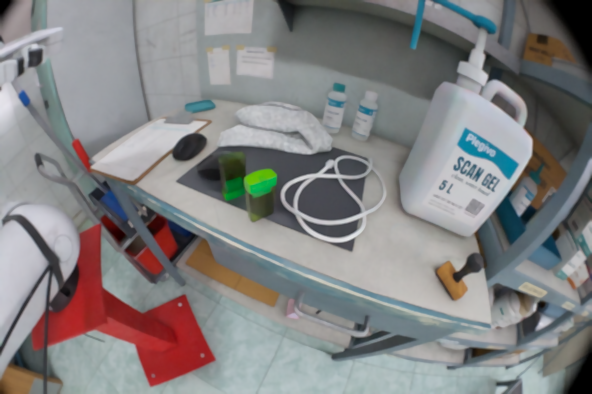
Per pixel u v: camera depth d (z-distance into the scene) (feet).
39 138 2.030
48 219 0.453
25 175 1.875
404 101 1.524
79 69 1.424
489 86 0.516
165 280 3.289
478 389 1.592
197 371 2.294
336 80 1.684
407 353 2.255
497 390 1.315
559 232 0.688
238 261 1.050
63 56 1.049
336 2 0.995
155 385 1.924
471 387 1.703
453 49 0.961
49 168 2.540
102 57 1.680
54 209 0.514
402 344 1.150
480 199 0.748
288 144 1.422
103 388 1.530
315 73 1.716
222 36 1.723
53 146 2.492
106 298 1.315
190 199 1.023
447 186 0.819
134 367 2.049
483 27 0.337
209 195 1.044
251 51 1.765
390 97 1.565
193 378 2.196
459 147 0.675
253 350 2.678
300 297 0.955
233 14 1.497
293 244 0.880
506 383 1.176
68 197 3.297
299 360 2.608
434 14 0.627
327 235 0.917
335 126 1.696
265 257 0.824
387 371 2.398
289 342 2.818
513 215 0.773
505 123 0.480
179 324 2.765
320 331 2.430
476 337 1.305
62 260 0.489
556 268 0.510
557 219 0.312
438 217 0.953
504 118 0.475
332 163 1.290
